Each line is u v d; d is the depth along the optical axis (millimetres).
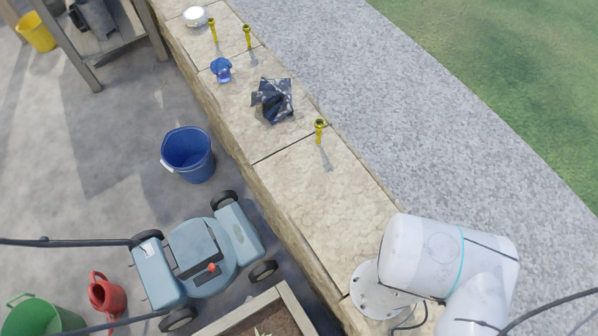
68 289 1369
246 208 1575
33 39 2056
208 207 1578
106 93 1962
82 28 1743
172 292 1189
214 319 1324
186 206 1580
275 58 1244
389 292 560
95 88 1936
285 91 1147
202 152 1712
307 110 1107
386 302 628
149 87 1977
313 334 944
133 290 1377
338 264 853
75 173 1673
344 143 1054
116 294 1276
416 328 770
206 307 1348
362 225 906
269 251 1470
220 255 1243
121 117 1861
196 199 1599
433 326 770
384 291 583
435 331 418
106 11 1722
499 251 438
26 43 2274
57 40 1566
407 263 443
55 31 1524
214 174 1667
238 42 1285
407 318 727
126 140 1777
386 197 947
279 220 1195
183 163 1693
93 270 1286
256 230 1519
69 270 1413
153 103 1910
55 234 1500
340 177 980
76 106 1915
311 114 1099
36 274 1398
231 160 1707
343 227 904
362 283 734
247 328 986
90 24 1711
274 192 958
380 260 518
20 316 1136
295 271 1425
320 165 1000
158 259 1251
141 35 1849
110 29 1795
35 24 2160
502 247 445
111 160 1712
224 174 1666
